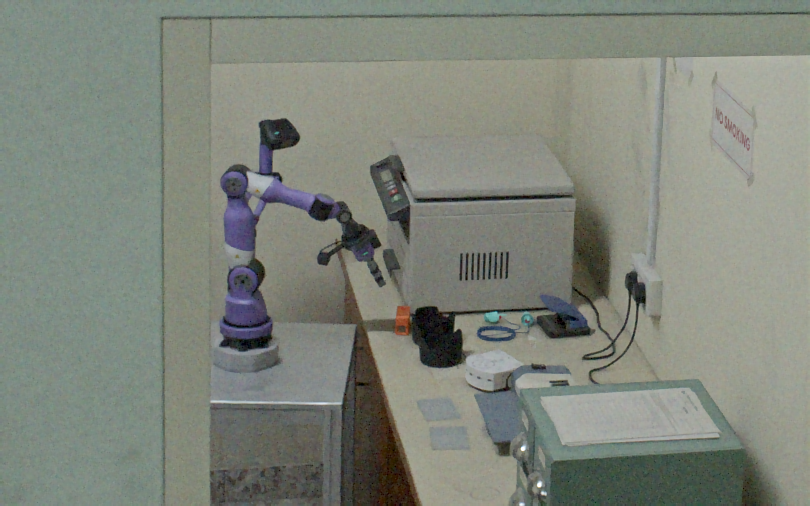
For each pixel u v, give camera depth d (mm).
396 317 5013
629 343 4882
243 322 4849
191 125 2305
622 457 3869
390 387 4727
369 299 5240
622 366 4914
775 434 4020
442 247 5116
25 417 2342
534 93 5728
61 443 2360
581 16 2390
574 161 5712
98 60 2265
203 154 2317
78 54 2258
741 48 2448
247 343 4865
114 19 2259
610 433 3951
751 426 4169
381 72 5604
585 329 5083
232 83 5509
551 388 4150
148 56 2278
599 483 3871
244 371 4852
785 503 3966
